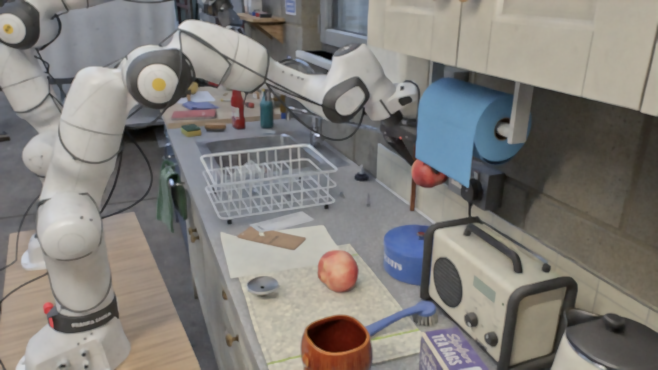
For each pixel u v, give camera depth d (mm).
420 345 882
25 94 1370
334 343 871
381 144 1718
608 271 940
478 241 989
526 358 897
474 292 934
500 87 1144
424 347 864
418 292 1132
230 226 1436
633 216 878
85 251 947
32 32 1285
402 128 1210
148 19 4918
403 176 1592
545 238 1075
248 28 3259
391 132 1268
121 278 1451
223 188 1701
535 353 901
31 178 4366
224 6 1350
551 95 1011
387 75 1409
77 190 1029
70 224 925
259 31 3014
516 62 658
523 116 865
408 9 887
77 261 957
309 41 2355
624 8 511
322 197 1571
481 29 713
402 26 908
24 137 5508
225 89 3278
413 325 1016
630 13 506
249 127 2420
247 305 1085
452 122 948
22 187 4175
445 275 1017
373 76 1143
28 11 1277
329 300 1095
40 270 1491
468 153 915
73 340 1060
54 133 1415
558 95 995
